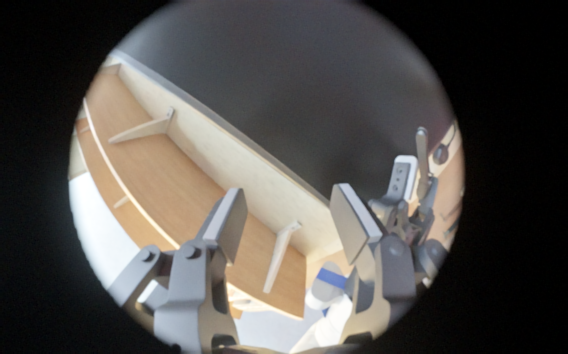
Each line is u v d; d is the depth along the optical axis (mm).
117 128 251
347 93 92
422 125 96
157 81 87
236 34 72
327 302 106
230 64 84
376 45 66
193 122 349
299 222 387
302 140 116
